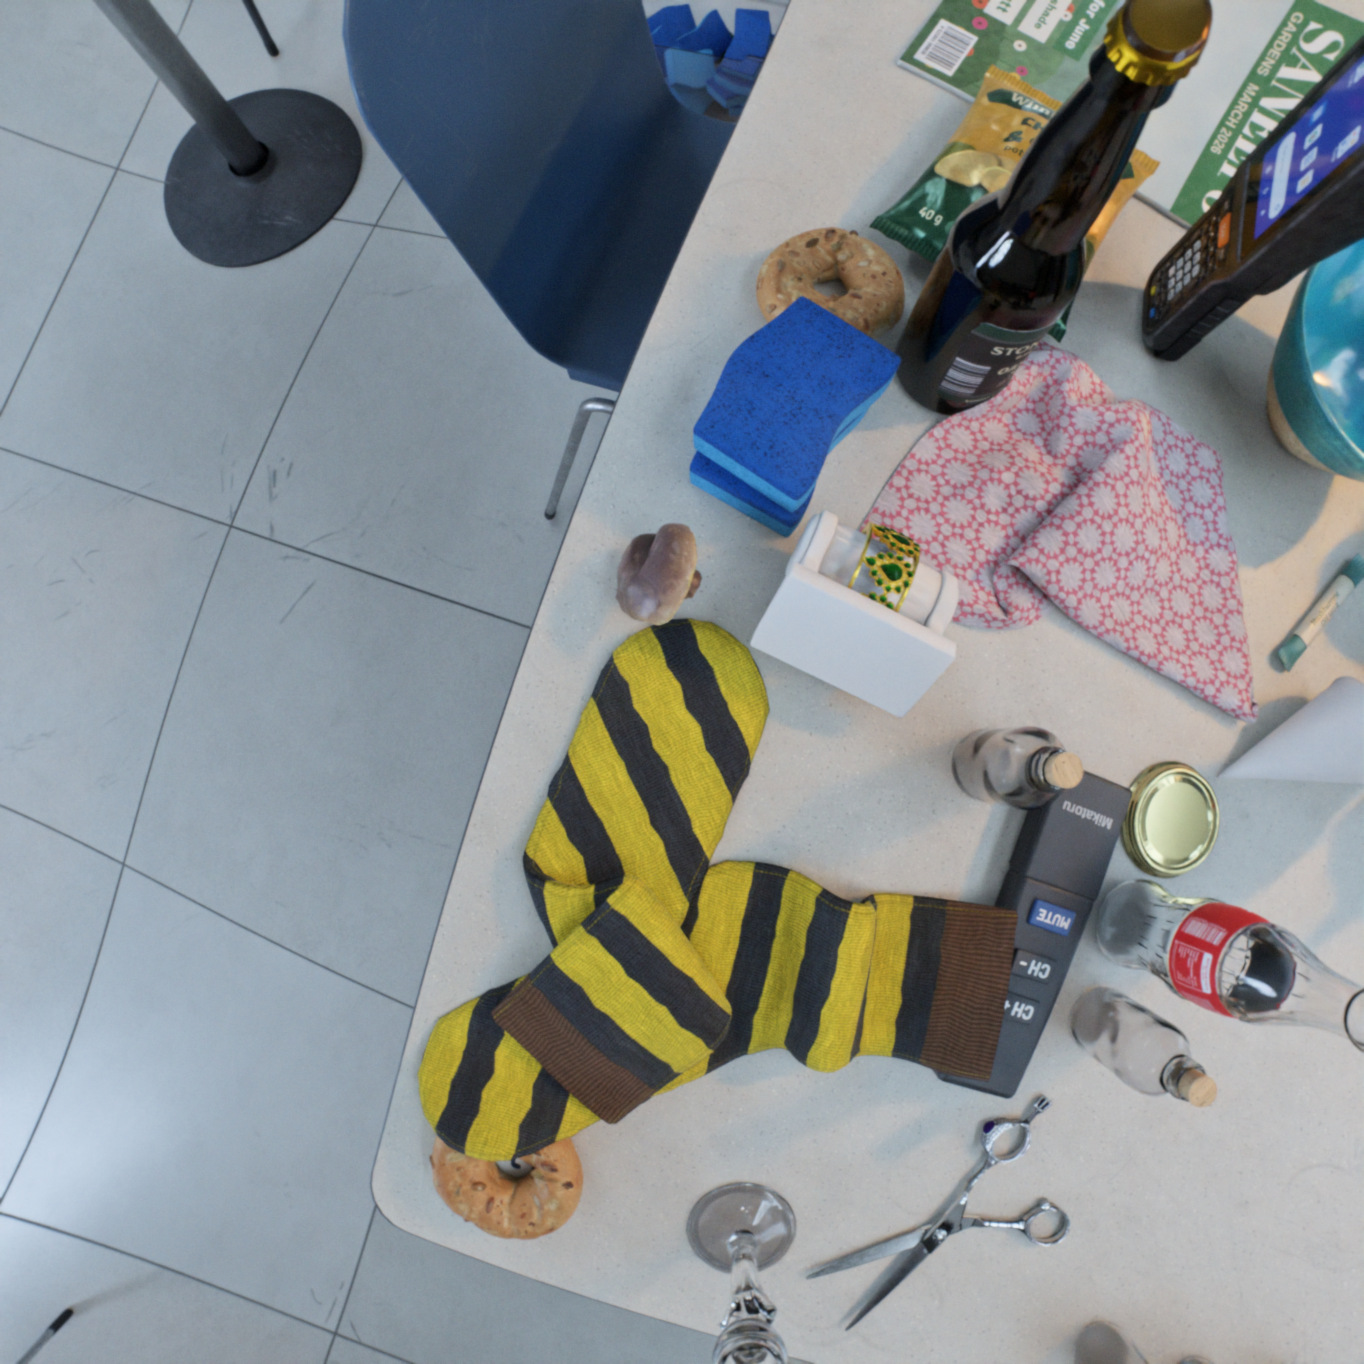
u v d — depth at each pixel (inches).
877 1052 14.26
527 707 15.21
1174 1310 13.86
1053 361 15.18
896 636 12.89
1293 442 14.62
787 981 14.01
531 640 15.34
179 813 43.72
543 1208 13.21
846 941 13.10
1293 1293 13.90
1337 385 15.39
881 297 14.91
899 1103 14.40
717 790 14.73
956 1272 13.98
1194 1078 10.66
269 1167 41.45
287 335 46.93
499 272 23.20
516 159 21.56
